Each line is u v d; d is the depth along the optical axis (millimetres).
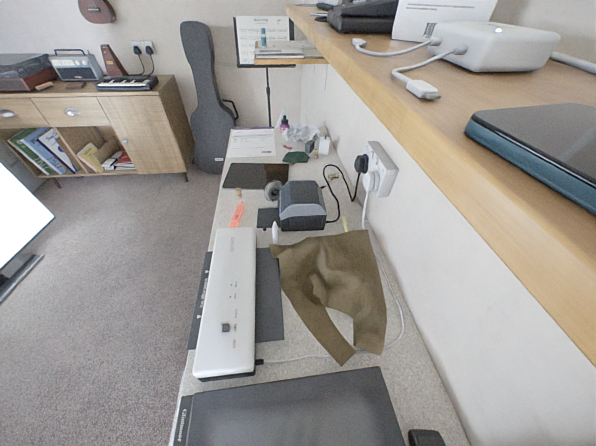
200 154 2054
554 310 72
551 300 73
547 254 73
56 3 1524
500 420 337
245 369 414
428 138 125
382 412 381
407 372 463
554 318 73
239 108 2102
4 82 1442
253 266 566
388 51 261
